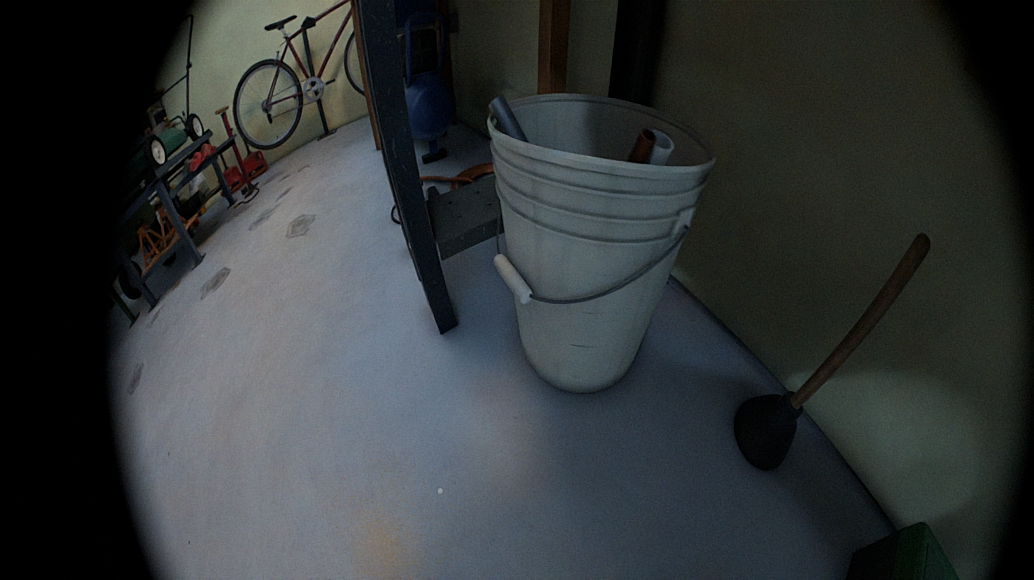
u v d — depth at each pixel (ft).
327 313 1.858
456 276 2.192
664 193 0.813
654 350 1.914
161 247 1.592
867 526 1.125
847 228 1.082
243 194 3.568
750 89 1.227
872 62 0.600
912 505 0.932
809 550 1.116
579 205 0.834
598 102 1.355
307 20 3.053
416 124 2.943
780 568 1.084
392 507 1.177
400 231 2.546
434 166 3.529
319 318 1.820
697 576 1.109
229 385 1.297
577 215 0.846
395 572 0.993
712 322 2.121
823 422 1.561
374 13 0.607
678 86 1.597
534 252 1.050
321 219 2.728
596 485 1.378
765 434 1.367
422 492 1.253
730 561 1.140
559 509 1.294
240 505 0.879
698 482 1.400
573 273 1.033
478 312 1.987
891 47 0.480
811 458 1.464
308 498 1.075
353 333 1.774
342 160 4.012
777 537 1.189
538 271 1.105
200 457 0.895
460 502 1.258
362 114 6.297
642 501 1.338
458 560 1.094
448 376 1.668
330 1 3.580
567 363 1.462
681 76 1.540
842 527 1.160
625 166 0.715
